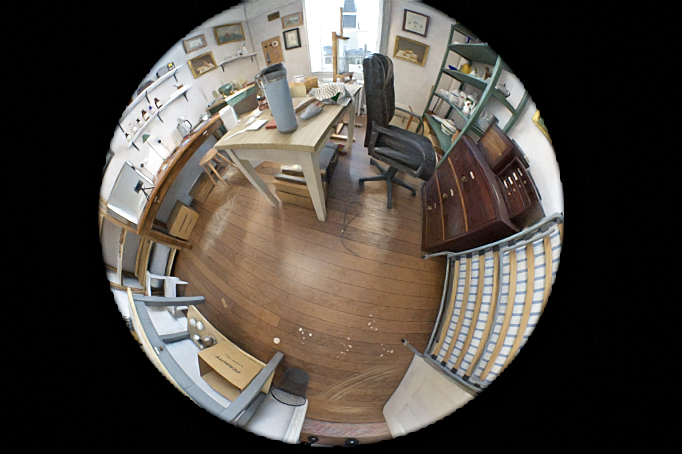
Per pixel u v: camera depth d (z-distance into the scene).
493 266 0.266
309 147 0.367
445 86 0.843
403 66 0.899
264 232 1.060
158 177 0.512
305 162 0.481
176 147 0.689
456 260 0.536
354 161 1.377
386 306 0.787
